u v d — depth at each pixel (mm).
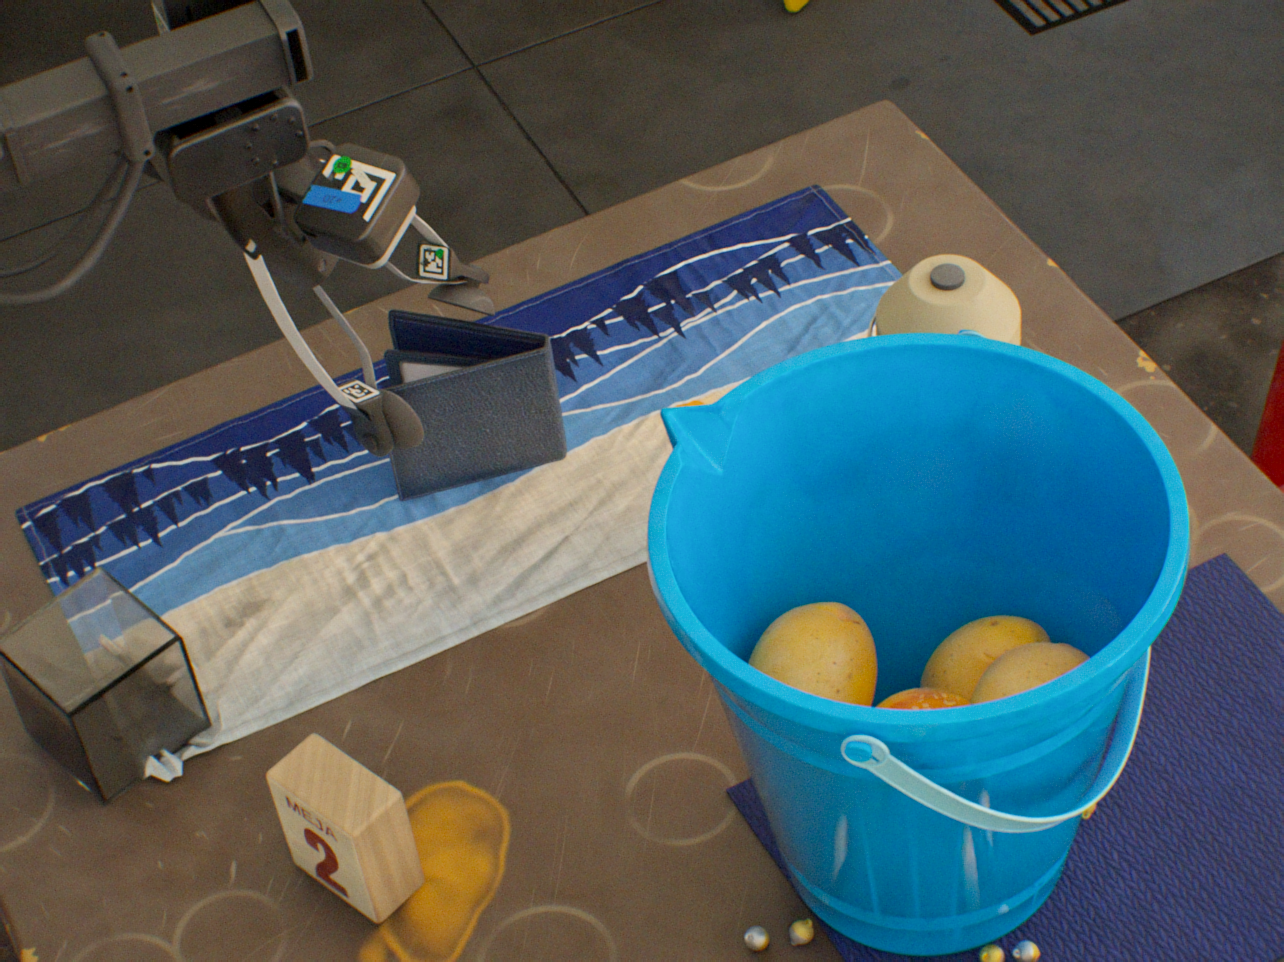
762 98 3008
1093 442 1224
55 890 1376
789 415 1253
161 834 1397
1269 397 2256
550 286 1683
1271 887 1302
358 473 1577
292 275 1391
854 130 1768
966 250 1670
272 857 1380
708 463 1232
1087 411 1219
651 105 3018
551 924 1333
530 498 1548
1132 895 1308
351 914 1349
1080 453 1235
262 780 1417
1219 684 1398
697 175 1749
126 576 1534
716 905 1332
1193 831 1332
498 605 1491
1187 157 2866
